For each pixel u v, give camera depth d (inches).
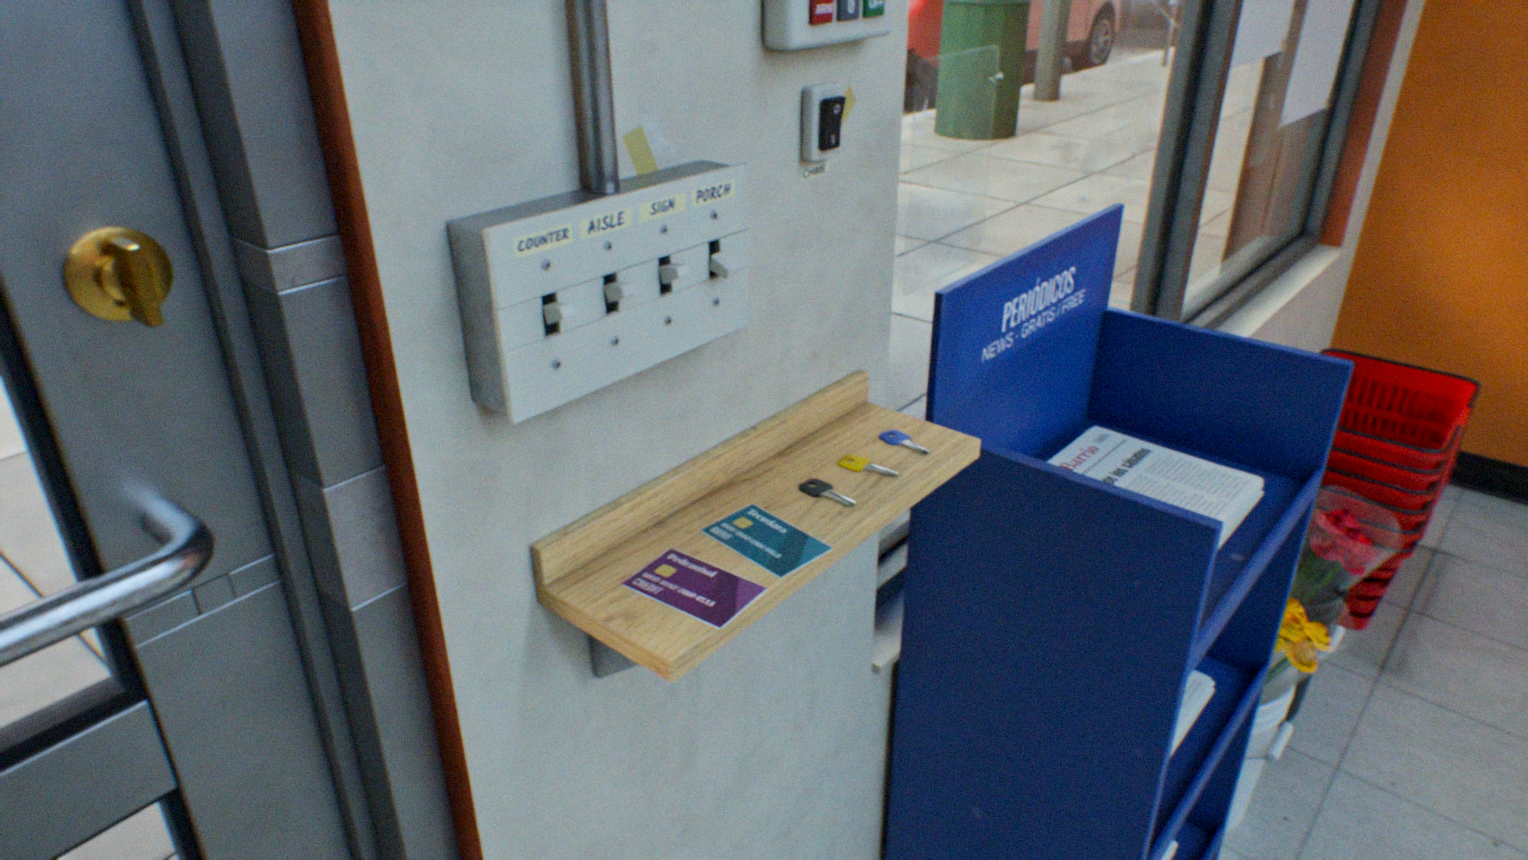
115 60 19.43
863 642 43.64
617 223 23.51
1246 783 65.23
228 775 25.66
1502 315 100.53
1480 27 94.06
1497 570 94.33
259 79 19.34
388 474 24.13
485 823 28.42
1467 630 86.49
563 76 23.21
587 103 23.11
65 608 19.19
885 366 38.31
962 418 43.20
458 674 26.01
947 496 40.73
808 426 34.43
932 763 46.79
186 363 21.98
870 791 48.86
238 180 20.07
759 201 29.83
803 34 27.59
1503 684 80.53
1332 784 71.25
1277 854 65.98
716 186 25.74
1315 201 98.74
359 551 24.04
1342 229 99.68
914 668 45.38
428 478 23.52
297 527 24.33
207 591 23.82
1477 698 79.09
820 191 31.99
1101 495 36.18
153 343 21.36
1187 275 70.92
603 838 32.99
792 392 34.01
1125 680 38.28
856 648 43.28
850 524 29.59
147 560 20.34
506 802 28.85
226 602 24.26
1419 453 76.80
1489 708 78.11
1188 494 45.84
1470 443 106.13
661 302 25.44
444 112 21.17
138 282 19.58
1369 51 93.36
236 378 22.42
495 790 28.35
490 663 26.77
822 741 43.31
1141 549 35.90
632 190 24.23
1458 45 95.50
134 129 19.98
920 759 47.23
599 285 23.66
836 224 33.18
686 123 26.63
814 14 27.47
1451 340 103.99
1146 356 51.93
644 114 25.39
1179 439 52.34
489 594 26.03
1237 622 53.83
